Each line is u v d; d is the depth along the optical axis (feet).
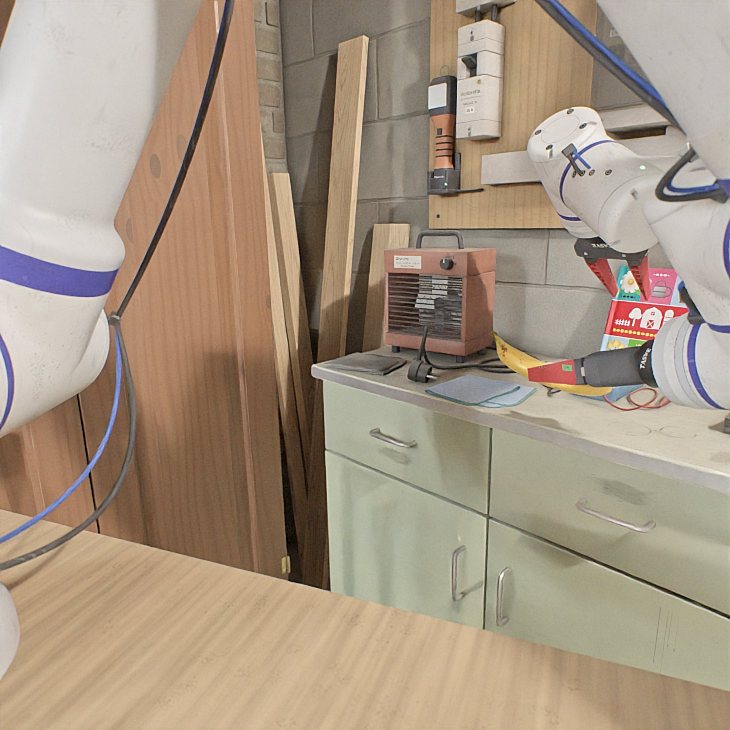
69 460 3.059
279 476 4.106
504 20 3.838
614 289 3.343
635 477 2.545
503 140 4.010
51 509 1.473
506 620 3.219
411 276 4.395
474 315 3.912
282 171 5.843
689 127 1.080
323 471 5.410
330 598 1.552
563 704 1.200
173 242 3.264
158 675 1.302
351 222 4.991
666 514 2.476
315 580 5.586
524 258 4.131
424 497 3.539
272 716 1.187
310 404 6.057
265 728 1.160
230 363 3.680
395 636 1.406
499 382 3.380
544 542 2.966
